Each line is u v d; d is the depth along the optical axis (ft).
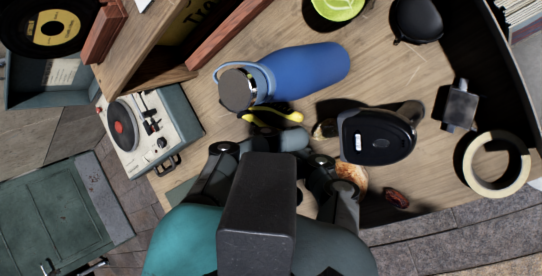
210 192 0.362
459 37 1.056
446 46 1.114
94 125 8.393
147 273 0.291
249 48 1.946
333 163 0.510
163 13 1.275
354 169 1.560
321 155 0.540
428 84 1.229
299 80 1.122
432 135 1.276
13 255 8.005
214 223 0.280
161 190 3.286
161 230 0.312
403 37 1.207
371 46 1.387
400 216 1.502
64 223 9.288
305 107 1.782
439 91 1.198
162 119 2.426
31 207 8.909
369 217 1.652
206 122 2.455
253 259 0.175
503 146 1.015
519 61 0.872
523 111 0.912
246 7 1.719
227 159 0.433
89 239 9.511
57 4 1.289
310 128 1.799
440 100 1.205
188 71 2.298
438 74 1.180
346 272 0.243
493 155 1.060
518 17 0.645
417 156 1.359
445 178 1.268
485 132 1.019
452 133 1.156
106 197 10.435
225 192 0.381
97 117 7.886
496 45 0.939
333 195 0.422
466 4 0.985
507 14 0.673
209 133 2.468
